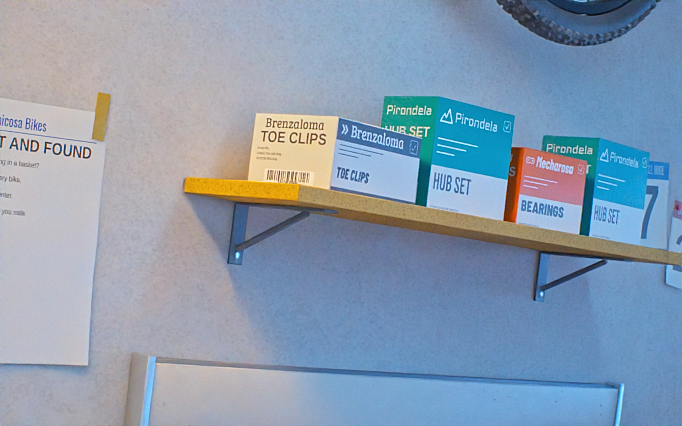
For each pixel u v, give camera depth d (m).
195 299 1.996
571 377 2.602
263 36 2.056
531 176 2.231
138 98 1.911
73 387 1.863
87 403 1.879
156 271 1.947
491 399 2.399
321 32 2.133
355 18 2.180
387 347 2.265
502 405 2.420
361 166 1.957
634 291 2.725
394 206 1.957
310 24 2.117
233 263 2.034
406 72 2.262
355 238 2.204
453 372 2.377
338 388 2.152
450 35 2.329
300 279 2.130
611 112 2.644
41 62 1.804
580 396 2.572
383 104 2.158
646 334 2.762
